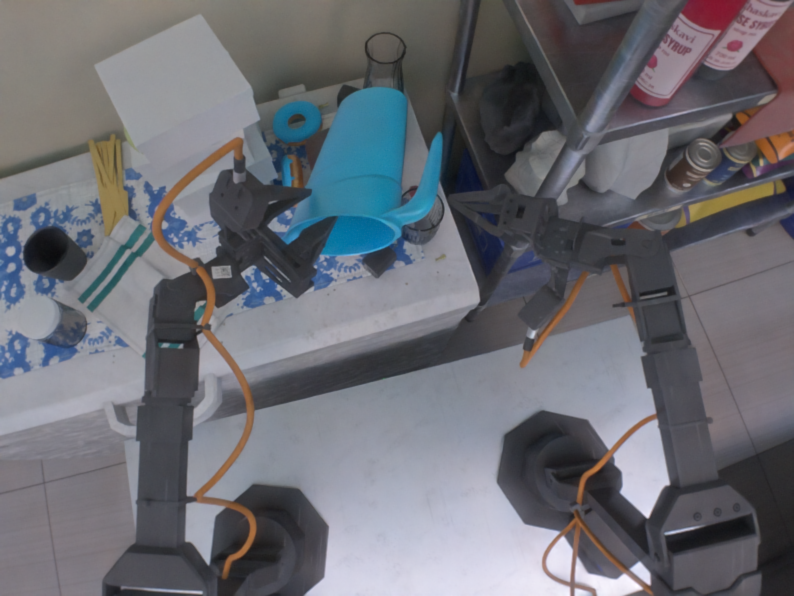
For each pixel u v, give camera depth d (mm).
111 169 926
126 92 653
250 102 680
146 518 427
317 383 1268
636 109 650
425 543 823
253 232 496
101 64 670
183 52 676
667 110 649
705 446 441
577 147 664
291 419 888
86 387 815
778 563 1407
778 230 1799
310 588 795
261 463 866
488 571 807
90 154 953
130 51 678
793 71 664
